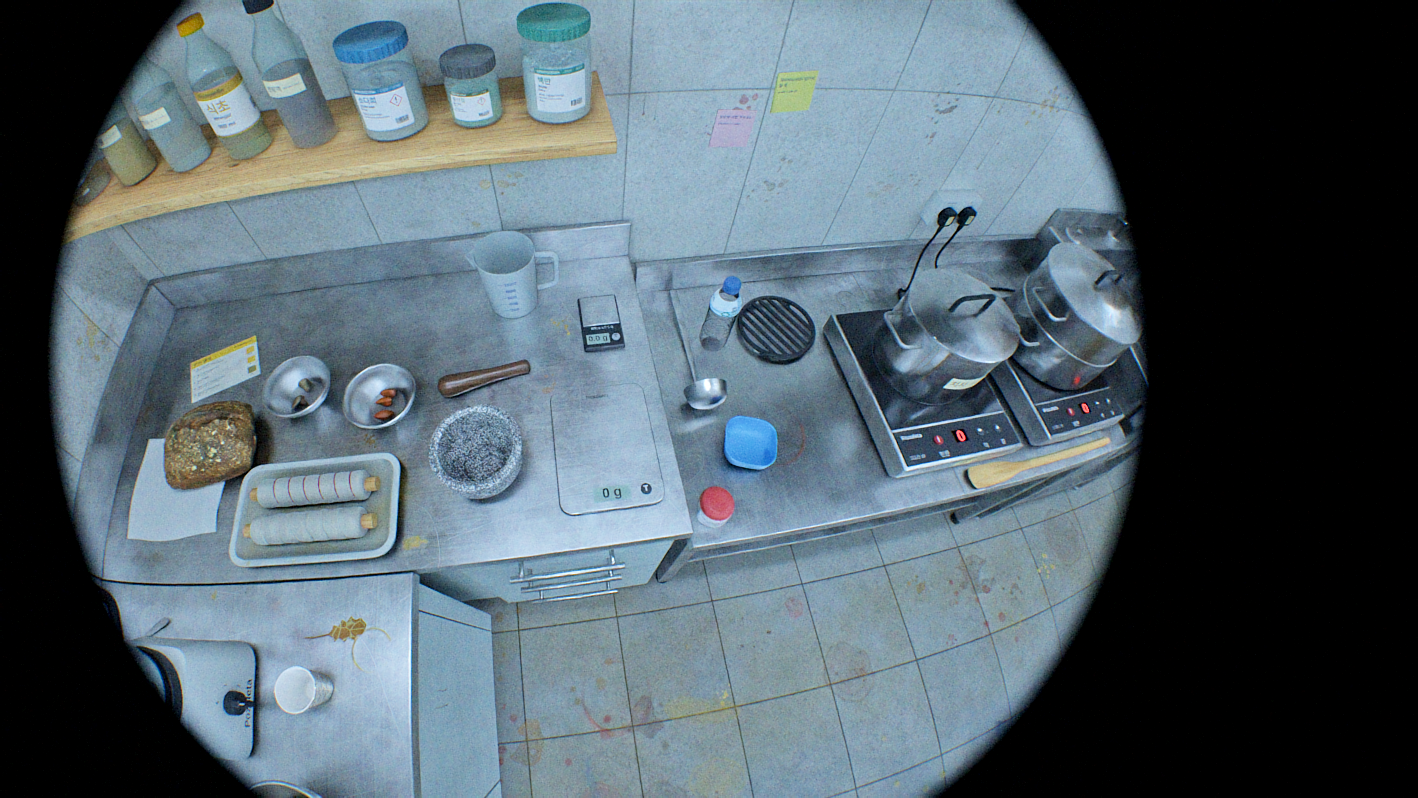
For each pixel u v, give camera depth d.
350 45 0.523
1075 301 0.820
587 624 1.407
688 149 0.873
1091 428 0.896
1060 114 0.854
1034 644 1.310
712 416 0.988
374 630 0.654
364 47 0.518
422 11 0.617
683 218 1.014
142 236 0.824
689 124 0.829
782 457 0.939
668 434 0.825
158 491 0.754
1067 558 1.457
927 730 1.211
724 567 1.496
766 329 1.110
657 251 1.086
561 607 1.433
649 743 1.233
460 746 0.849
